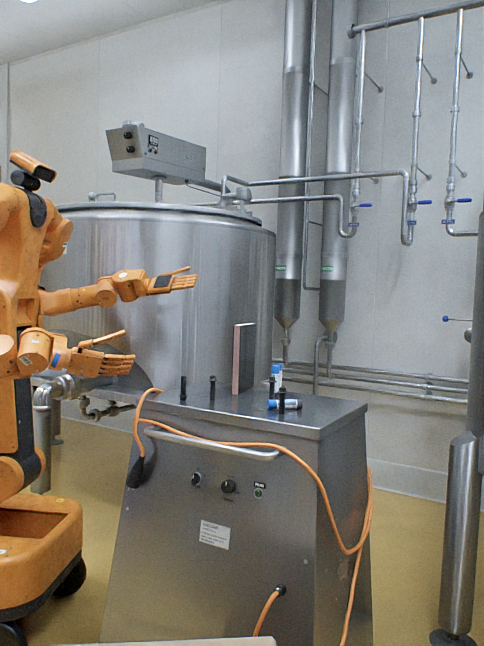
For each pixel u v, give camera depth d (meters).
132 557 1.531
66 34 4.418
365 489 1.613
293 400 1.481
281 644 1.295
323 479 1.323
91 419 2.594
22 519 1.930
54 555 1.738
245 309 2.398
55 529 1.780
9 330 1.668
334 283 3.178
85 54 4.518
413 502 3.121
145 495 1.528
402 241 2.761
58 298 1.944
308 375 3.572
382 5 3.220
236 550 1.376
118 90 4.341
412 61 3.144
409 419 3.238
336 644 1.386
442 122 3.072
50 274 2.309
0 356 1.360
